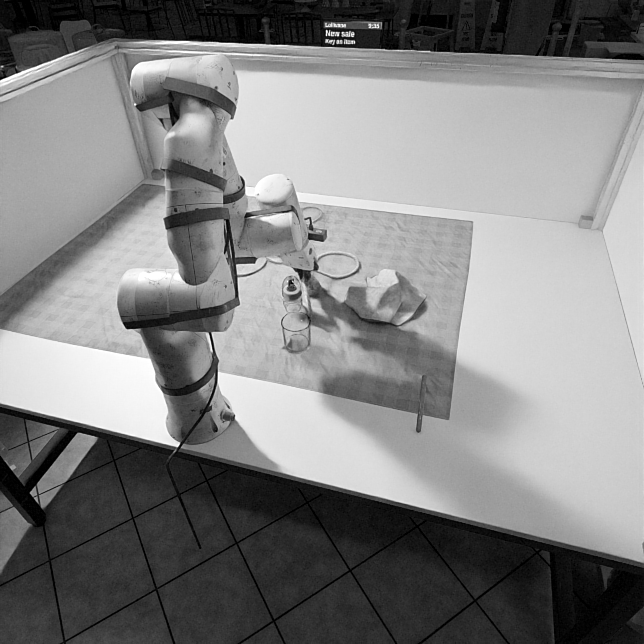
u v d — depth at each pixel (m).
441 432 1.151
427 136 1.799
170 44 1.806
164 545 1.811
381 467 1.085
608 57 2.306
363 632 1.584
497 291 1.548
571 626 1.385
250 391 1.260
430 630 1.583
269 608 1.643
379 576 1.712
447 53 1.602
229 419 1.152
